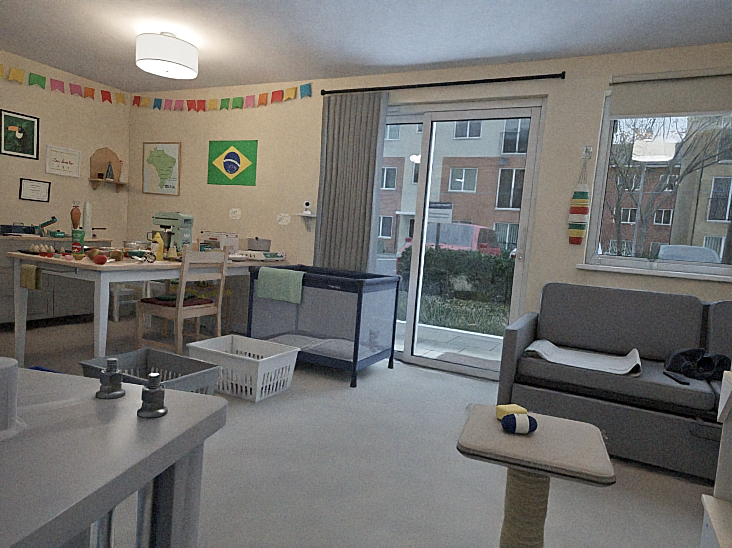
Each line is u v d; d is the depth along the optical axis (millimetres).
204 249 3982
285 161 4475
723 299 3069
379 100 3957
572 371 2602
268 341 3702
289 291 3571
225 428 2544
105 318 2888
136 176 5349
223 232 4534
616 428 2468
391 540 1721
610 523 1948
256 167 4625
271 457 2263
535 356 2764
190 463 510
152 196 5256
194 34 3500
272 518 1795
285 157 4473
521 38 3135
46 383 559
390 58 3648
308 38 3395
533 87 3499
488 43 3247
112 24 3456
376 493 2020
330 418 2785
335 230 4187
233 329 4833
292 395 3119
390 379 3630
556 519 1941
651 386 2445
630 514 2028
